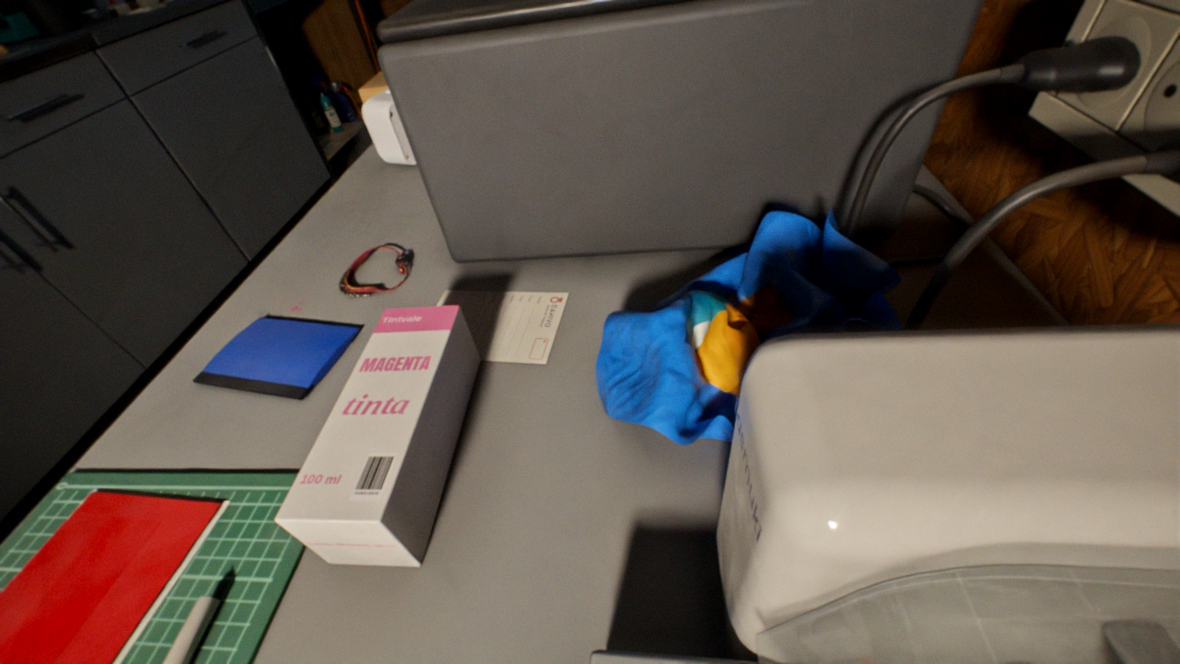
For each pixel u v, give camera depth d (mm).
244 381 347
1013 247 341
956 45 270
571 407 297
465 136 334
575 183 351
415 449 237
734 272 316
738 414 145
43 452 1218
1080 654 127
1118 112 219
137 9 1555
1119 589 98
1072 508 93
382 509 208
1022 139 330
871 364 122
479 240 395
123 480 301
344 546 227
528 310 367
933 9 260
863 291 282
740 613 160
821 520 101
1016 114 335
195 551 258
